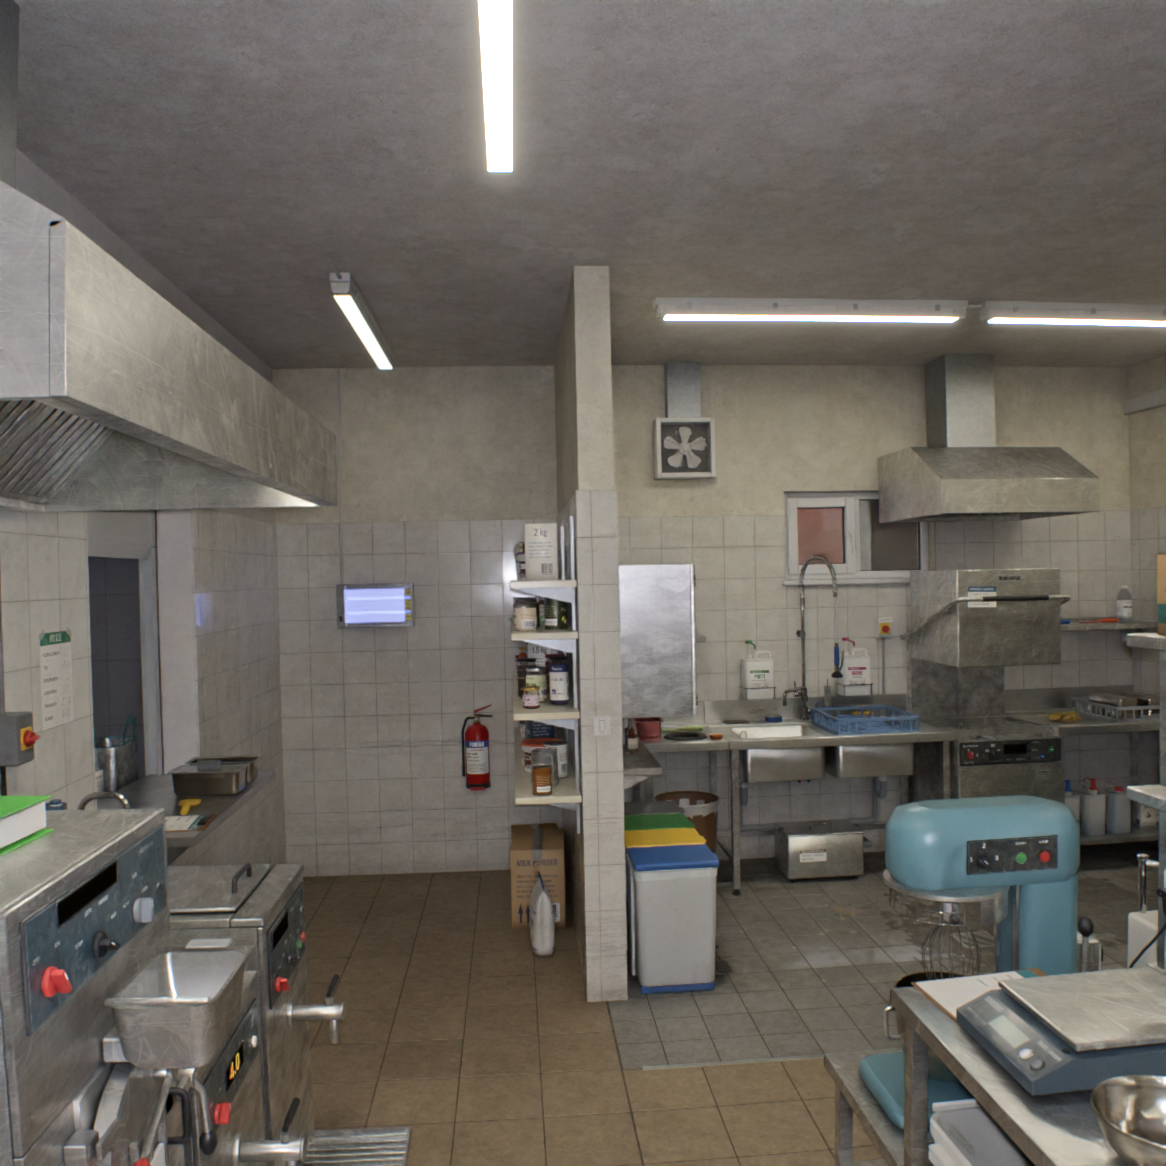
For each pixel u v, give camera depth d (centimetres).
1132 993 181.7
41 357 108.1
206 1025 133.7
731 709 608.4
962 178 318.0
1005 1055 171.5
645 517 604.5
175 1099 156.1
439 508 596.3
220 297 435.8
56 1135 122.6
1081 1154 145.7
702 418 594.5
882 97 261.8
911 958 444.5
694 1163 291.1
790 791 613.2
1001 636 544.2
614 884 408.9
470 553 596.8
